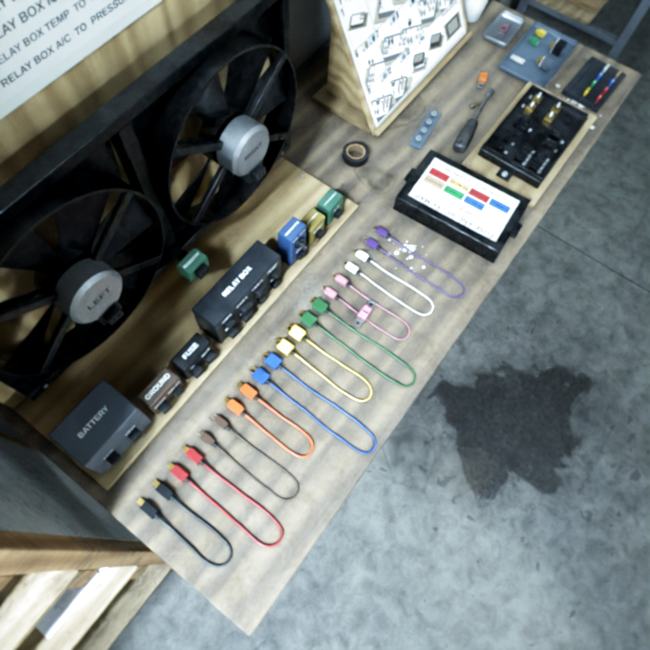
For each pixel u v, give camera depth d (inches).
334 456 38.31
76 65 26.07
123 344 40.55
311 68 53.54
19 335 34.15
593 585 67.34
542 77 54.25
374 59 47.11
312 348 41.55
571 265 86.10
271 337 41.78
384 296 43.62
